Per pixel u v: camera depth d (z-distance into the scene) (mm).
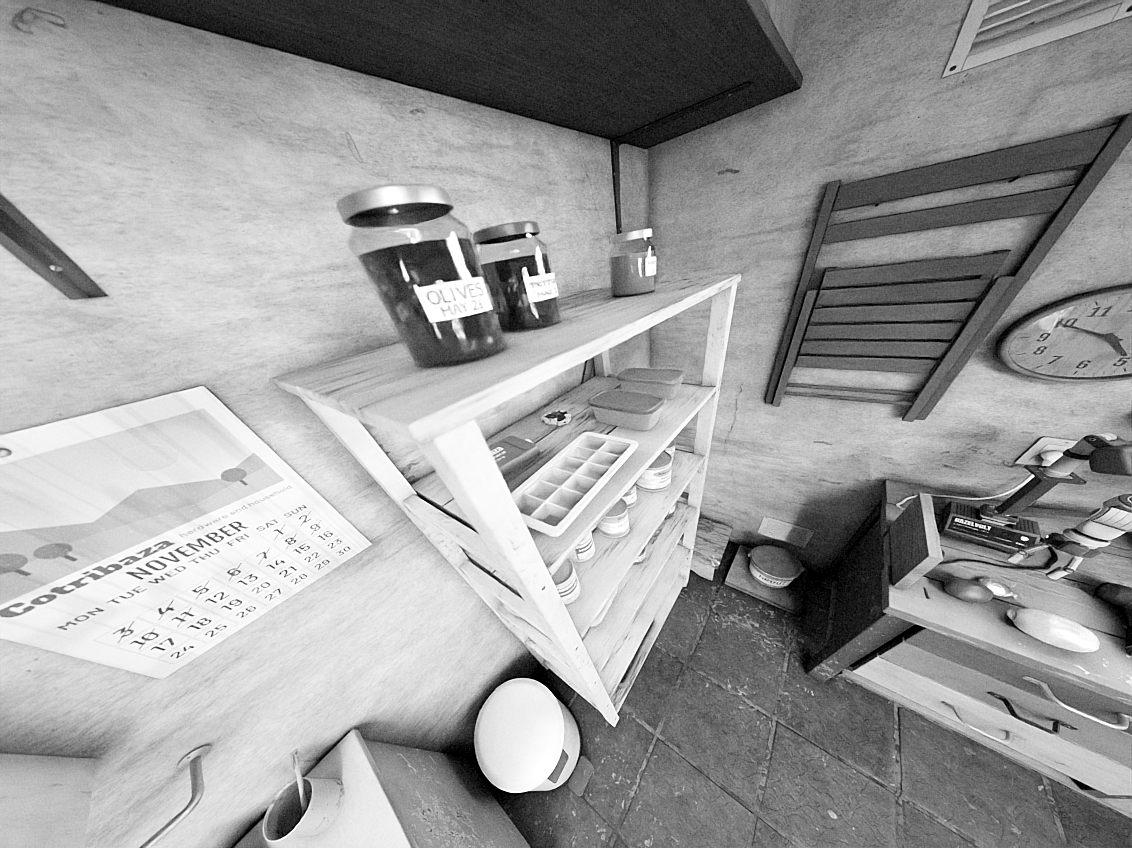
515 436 658
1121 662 577
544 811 986
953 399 842
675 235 973
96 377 309
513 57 408
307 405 447
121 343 314
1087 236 589
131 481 341
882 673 906
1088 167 543
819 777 961
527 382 249
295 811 556
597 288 888
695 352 1175
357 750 635
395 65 385
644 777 1017
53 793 334
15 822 299
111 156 281
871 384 925
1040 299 663
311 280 411
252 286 372
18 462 287
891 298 768
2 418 278
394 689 742
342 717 652
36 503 300
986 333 722
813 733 1046
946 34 546
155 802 448
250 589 455
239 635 467
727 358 1120
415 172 465
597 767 1054
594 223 798
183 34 290
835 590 1285
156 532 367
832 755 998
